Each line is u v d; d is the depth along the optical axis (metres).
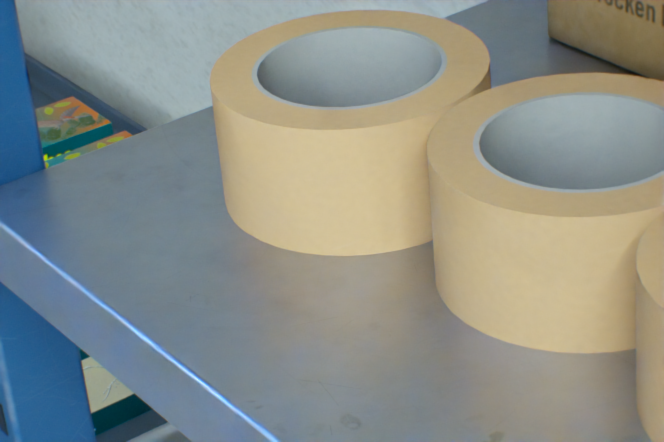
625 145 0.626
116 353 0.631
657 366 0.518
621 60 0.747
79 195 0.694
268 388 0.574
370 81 0.696
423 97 0.630
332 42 0.688
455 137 0.603
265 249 0.648
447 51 0.661
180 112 1.682
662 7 0.716
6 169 0.708
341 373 0.577
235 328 0.605
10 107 0.699
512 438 0.541
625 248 0.557
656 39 0.725
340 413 0.559
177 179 0.699
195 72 1.628
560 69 0.754
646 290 0.514
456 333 0.592
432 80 0.641
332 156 0.620
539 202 0.561
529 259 0.564
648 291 0.513
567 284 0.564
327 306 0.612
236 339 0.599
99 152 0.724
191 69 1.633
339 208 0.630
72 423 0.774
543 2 0.815
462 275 0.588
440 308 0.605
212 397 0.577
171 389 0.602
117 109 1.795
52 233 0.671
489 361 0.576
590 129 0.628
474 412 0.554
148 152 0.720
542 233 0.558
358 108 0.627
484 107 0.620
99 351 0.643
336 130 0.615
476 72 0.644
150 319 0.614
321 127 0.617
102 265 0.648
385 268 0.630
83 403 0.774
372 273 0.628
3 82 0.693
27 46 1.924
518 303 0.575
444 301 0.608
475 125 0.609
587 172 0.637
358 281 0.624
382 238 0.637
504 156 0.623
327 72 0.694
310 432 0.552
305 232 0.639
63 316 0.660
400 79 0.691
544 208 0.558
